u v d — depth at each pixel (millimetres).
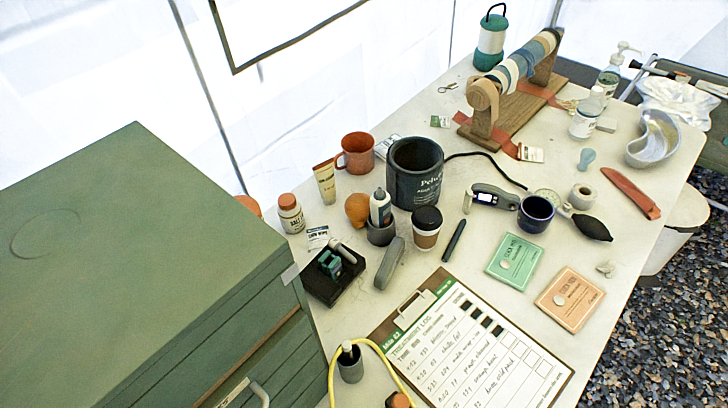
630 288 849
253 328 456
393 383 741
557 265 891
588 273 875
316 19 1045
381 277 838
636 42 2142
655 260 1573
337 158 1043
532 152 1125
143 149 529
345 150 1036
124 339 362
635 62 1917
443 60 1666
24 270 413
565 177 1062
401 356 767
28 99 656
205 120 930
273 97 1060
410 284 872
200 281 398
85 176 499
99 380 339
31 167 702
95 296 391
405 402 652
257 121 1053
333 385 741
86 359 351
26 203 473
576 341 780
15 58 621
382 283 837
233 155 1043
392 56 1378
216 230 438
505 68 1040
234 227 440
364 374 753
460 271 889
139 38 737
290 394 593
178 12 773
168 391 392
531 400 710
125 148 531
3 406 329
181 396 412
